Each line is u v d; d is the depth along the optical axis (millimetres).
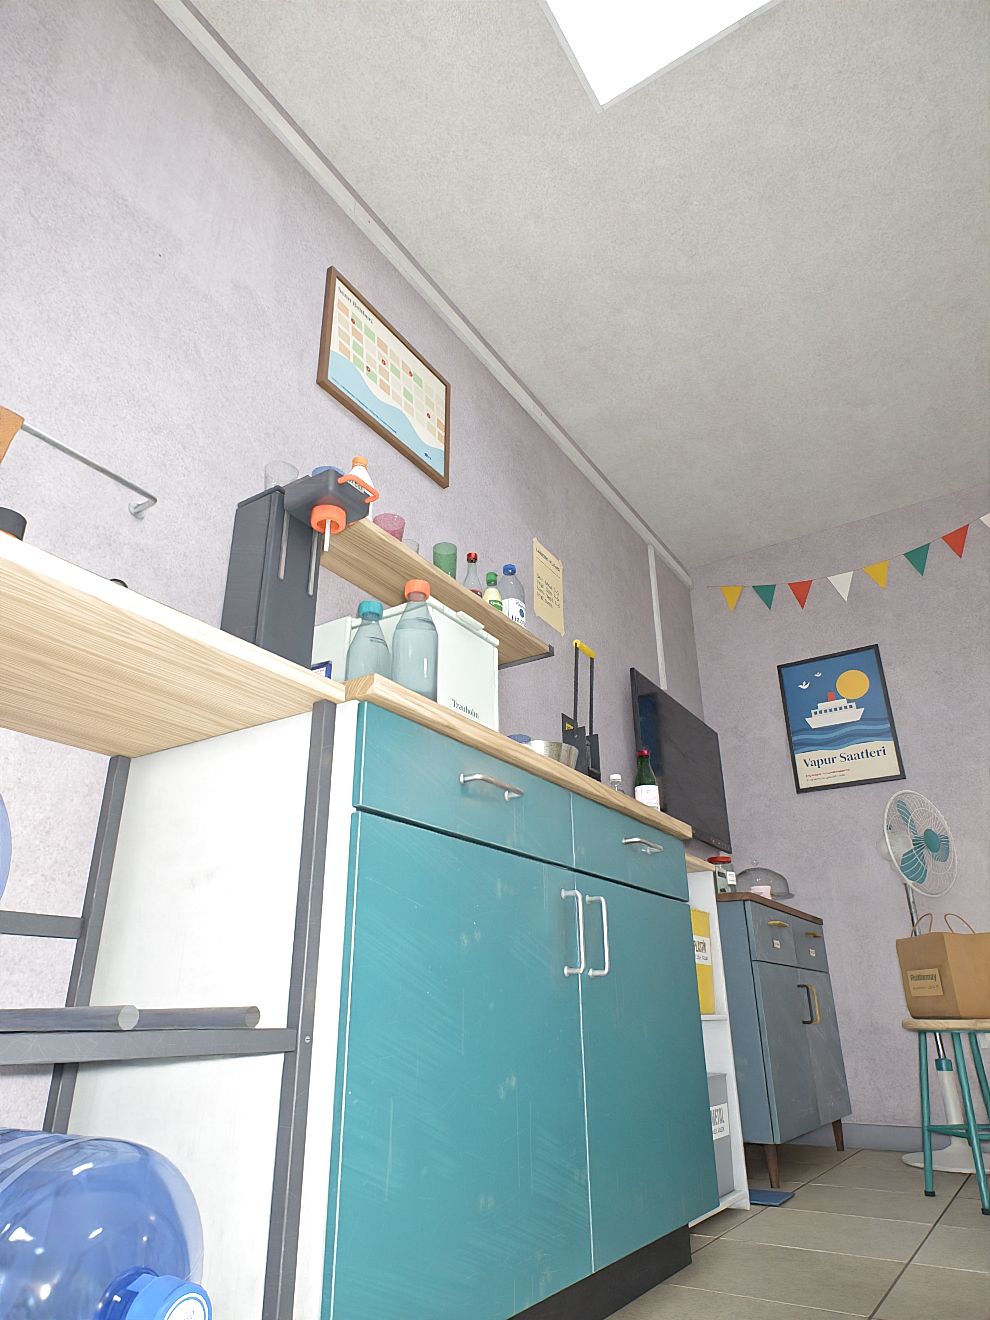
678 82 2165
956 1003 2357
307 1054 949
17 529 1170
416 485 2361
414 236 2578
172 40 1900
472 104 2211
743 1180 2235
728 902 2781
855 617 3919
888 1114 3226
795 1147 3272
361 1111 959
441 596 2074
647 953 1715
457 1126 1095
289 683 1057
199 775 1269
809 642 4001
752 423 3401
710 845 3628
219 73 2016
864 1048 3339
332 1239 891
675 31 2020
